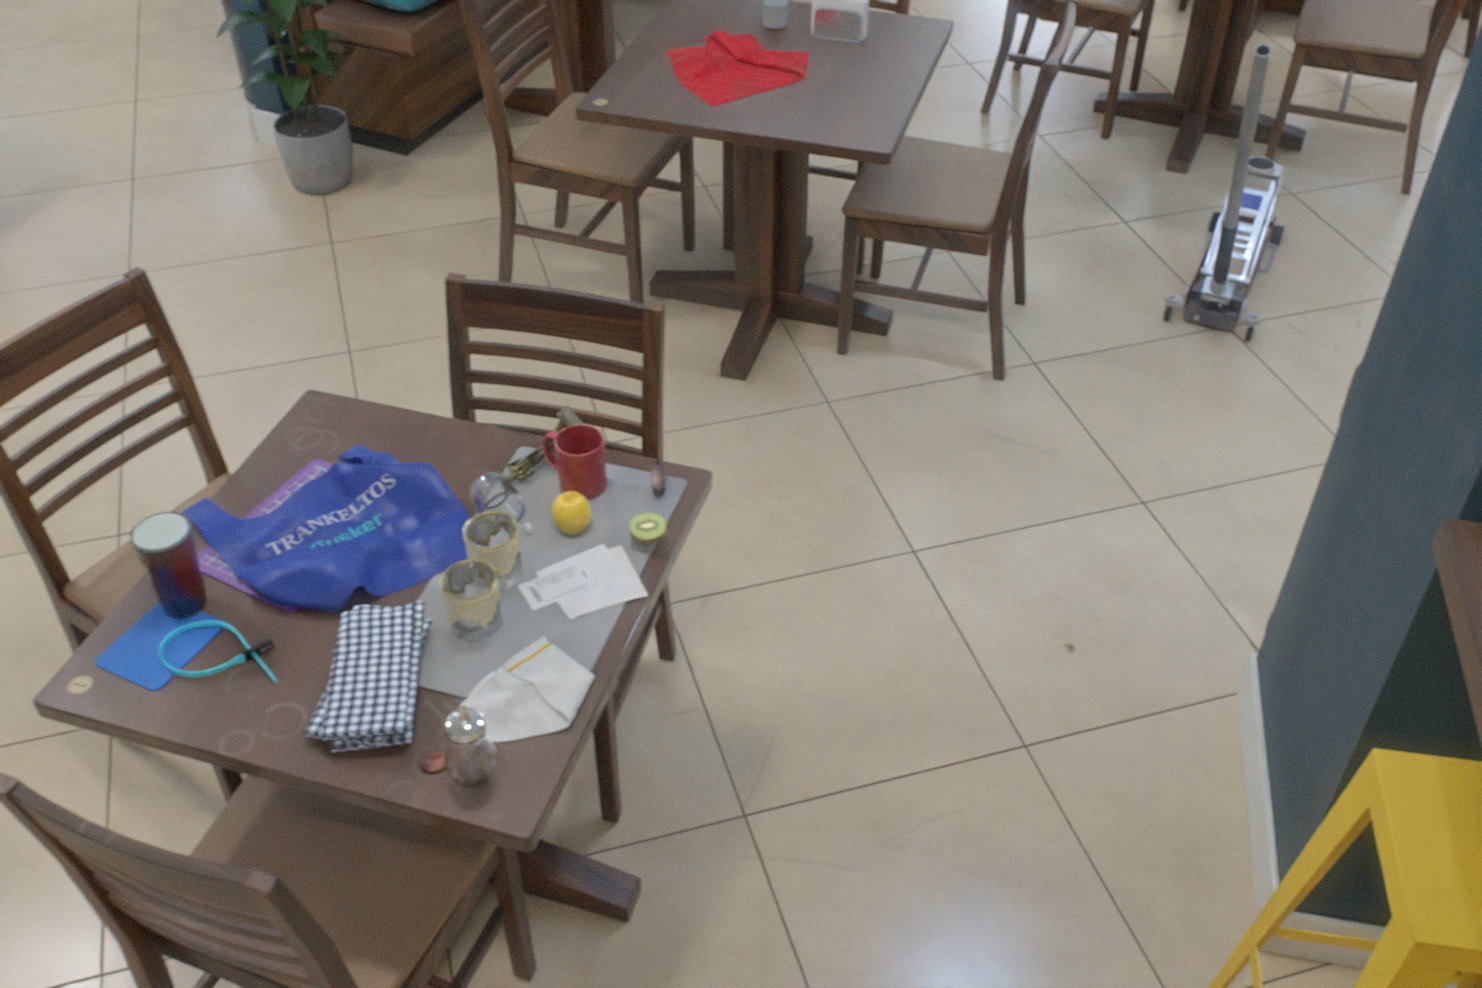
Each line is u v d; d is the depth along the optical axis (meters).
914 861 2.704
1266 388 3.811
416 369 3.902
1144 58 5.358
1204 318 4.004
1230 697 3.003
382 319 4.086
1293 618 2.670
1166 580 3.266
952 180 3.740
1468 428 1.888
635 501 2.347
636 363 3.916
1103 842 2.733
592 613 2.155
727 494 3.502
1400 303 2.260
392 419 2.523
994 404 3.767
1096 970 2.530
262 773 1.958
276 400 3.801
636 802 2.811
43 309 4.137
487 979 2.525
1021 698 3.004
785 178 3.786
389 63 4.579
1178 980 2.515
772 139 3.318
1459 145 2.074
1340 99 5.090
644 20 5.654
